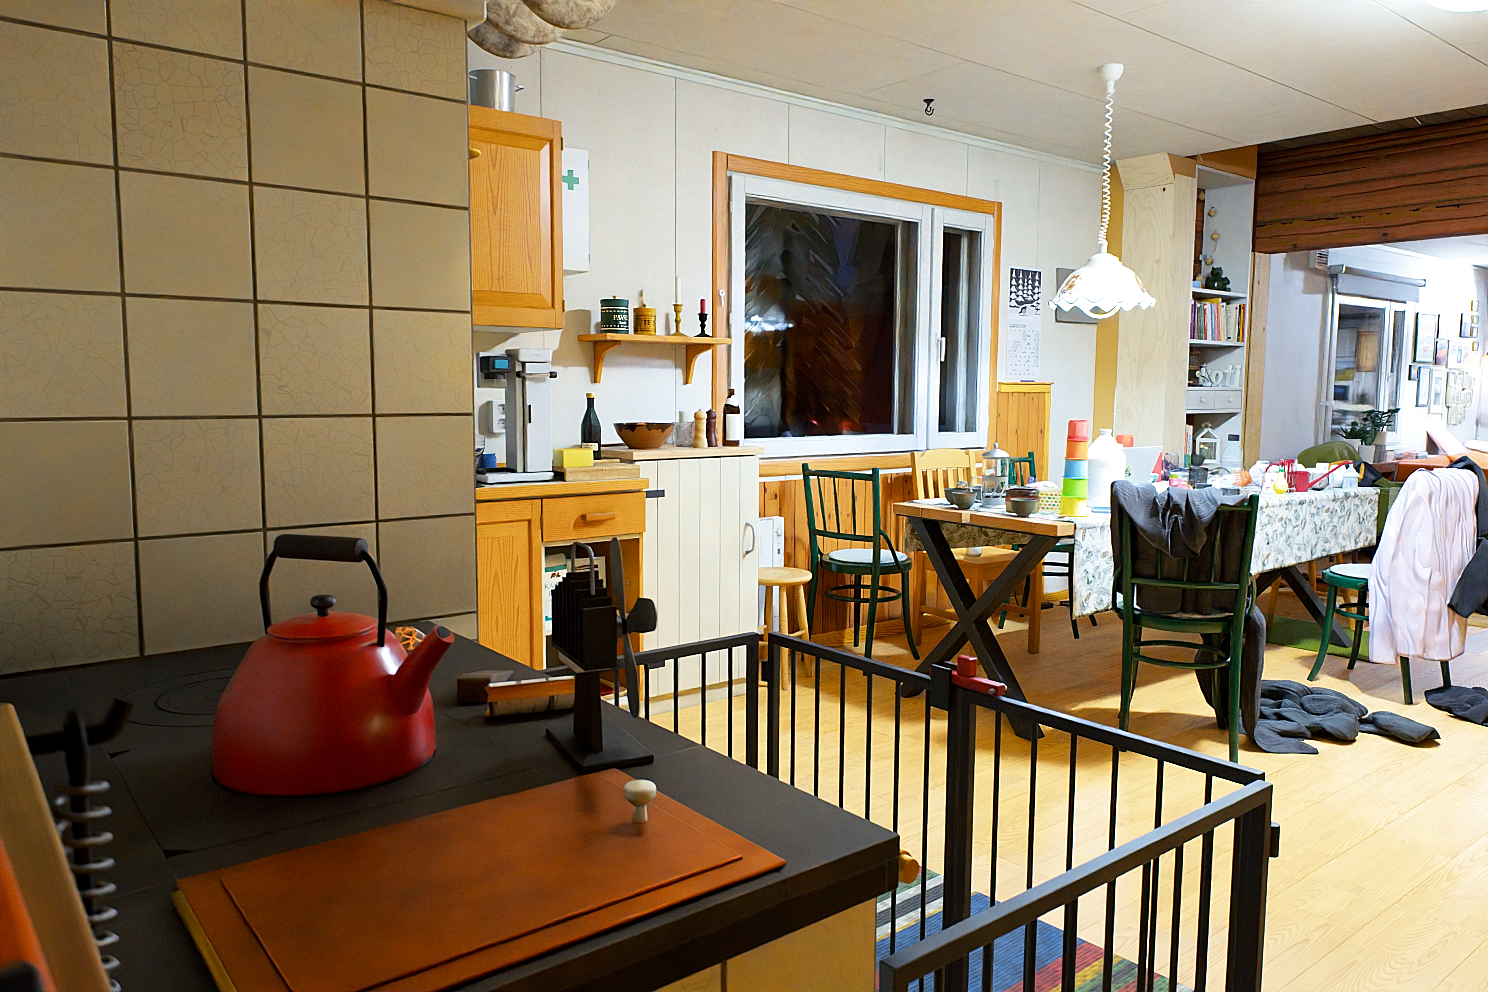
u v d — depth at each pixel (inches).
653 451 147.17
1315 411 288.42
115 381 50.93
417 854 30.26
